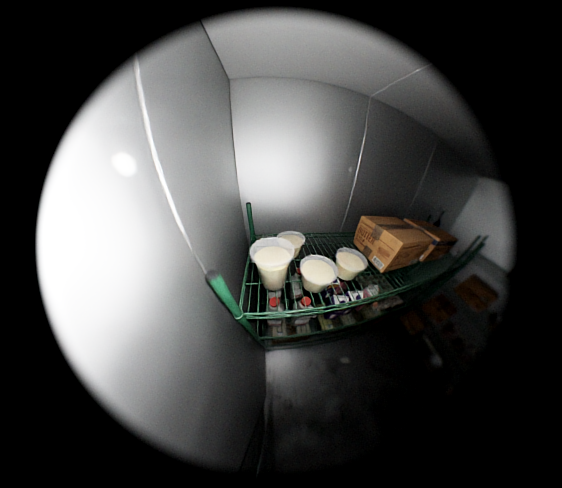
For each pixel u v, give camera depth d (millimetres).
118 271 62
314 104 297
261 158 426
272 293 628
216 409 129
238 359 321
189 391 97
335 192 533
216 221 285
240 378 296
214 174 258
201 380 129
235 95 263
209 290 230
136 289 77
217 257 286
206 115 173
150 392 51
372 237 427
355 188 519
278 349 1051
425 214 621
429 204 565
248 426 226
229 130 319
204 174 212
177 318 126
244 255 596
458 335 476
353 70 159
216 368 185
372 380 749
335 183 504
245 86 246
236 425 164
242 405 244
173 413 58
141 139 68
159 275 110
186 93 101
